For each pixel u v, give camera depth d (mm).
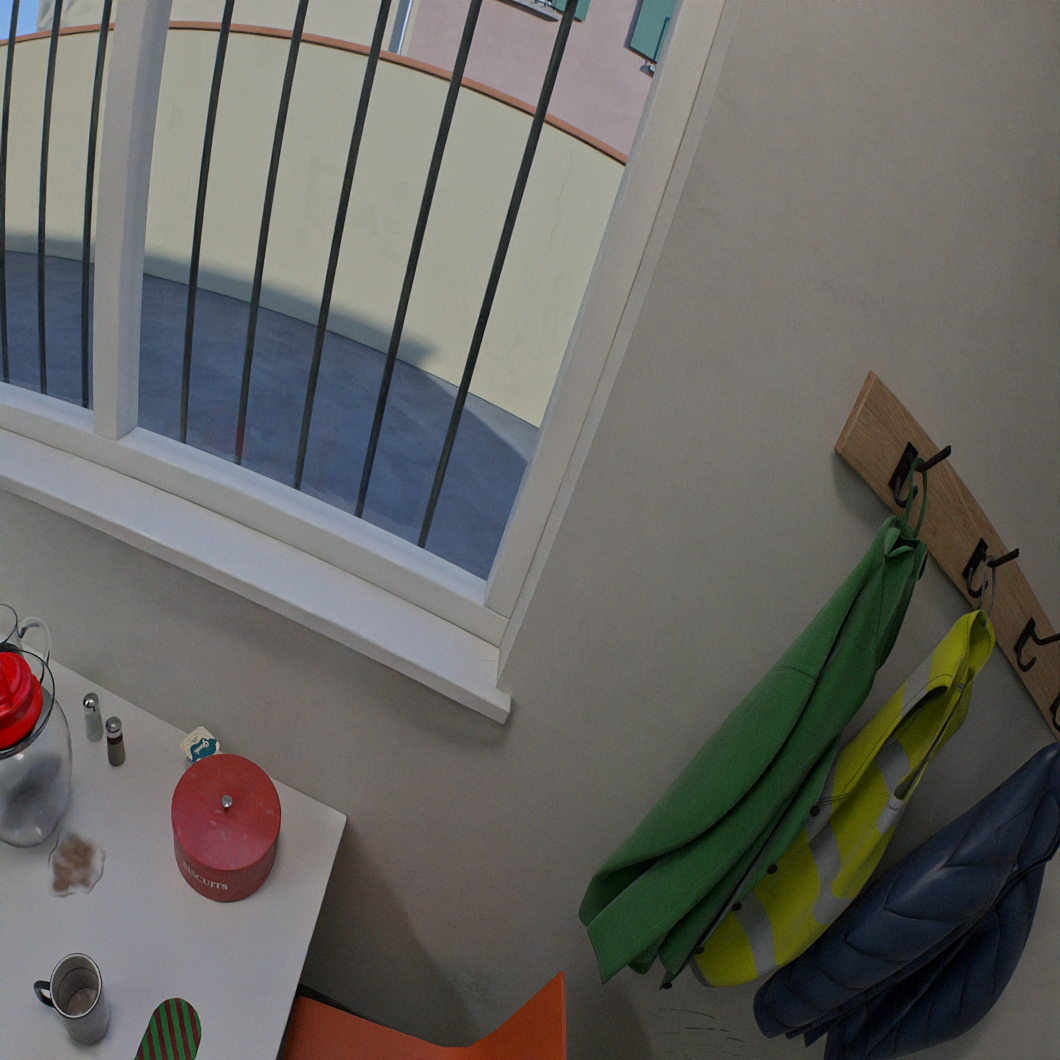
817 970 824
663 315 530
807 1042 991
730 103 374
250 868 910
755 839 681
